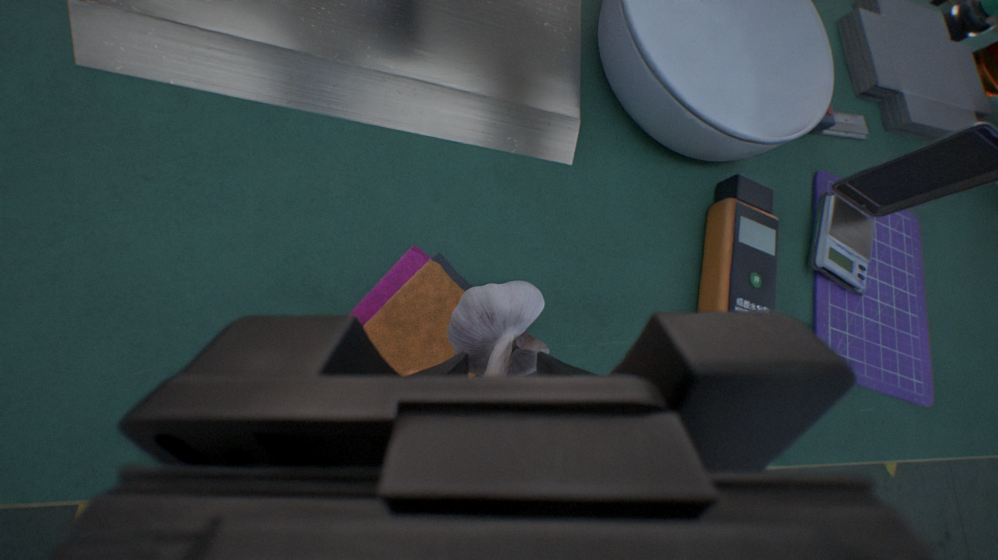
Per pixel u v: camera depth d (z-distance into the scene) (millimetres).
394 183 240
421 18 253
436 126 253
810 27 317
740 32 355
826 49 307
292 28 225
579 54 287
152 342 186
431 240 239
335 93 234
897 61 412
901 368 337
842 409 310
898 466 1419
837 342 321
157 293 191
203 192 207
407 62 243
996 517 1517
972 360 375
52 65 199
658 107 262
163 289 192
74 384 175
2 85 191
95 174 194
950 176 300
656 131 283
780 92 337
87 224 189
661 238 293
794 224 341
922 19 450
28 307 176
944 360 362
